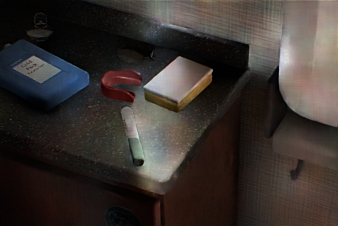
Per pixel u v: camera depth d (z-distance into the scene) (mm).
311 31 1475
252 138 1809
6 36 1763
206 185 1712
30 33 1747
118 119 1593
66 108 1611
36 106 1614
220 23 1687
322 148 1642
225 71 1699
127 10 1752
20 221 1682
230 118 1735
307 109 1568
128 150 1536
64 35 1770
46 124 1579
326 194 1816
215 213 1805
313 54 1496
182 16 1711
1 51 1683
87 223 1614
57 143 1544
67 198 1597
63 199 1603
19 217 1677
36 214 1654
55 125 1578
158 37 1738
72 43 1752
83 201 1586
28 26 1789
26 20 1803
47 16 1815
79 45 1748
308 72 1520
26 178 1609
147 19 1734
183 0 1690
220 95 1648
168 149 1540
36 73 1637
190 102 1631
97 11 1760
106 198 1559
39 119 1588
